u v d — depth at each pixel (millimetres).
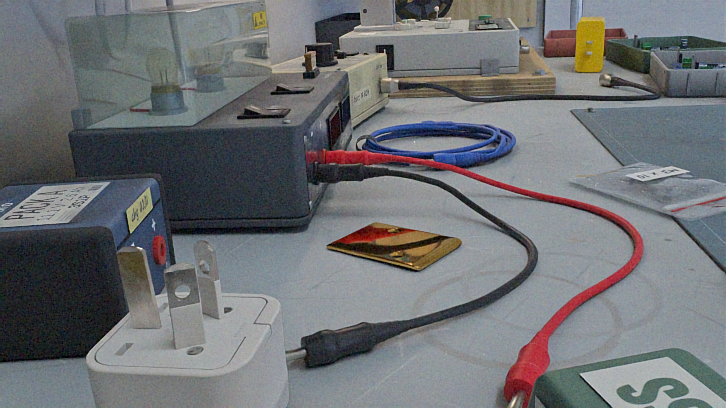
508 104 644
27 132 441
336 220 359
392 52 718
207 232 352
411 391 207
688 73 620
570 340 231
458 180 416
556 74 809
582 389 97
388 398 205
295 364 226
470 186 403
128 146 335
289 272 298
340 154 380
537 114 592
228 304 197
